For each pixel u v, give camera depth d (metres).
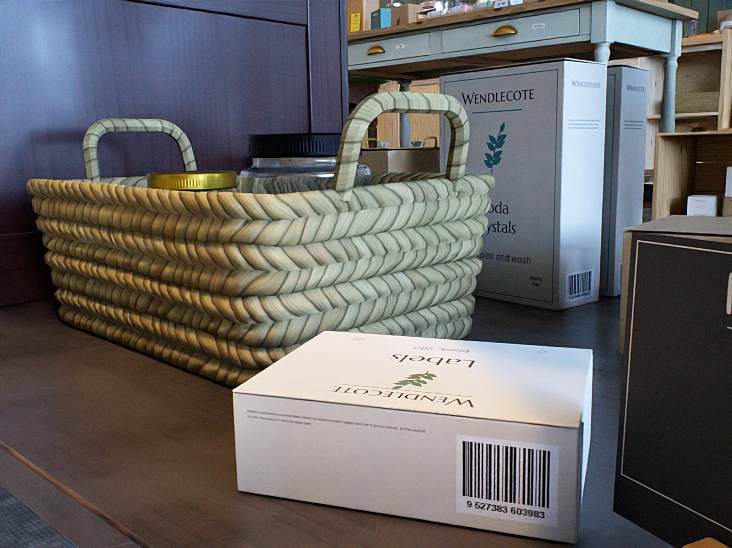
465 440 0.231
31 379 0.405
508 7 2.633
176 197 0.371
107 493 0.267
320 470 0.251
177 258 0.387
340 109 0.853
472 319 0.526
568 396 0.243
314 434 0.250
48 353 0.458
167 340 0.419
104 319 0.483
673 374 0.205
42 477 0.285
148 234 0.409
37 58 0.604
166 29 0.685
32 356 0.452
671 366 0.206
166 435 0.321
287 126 0.803
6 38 0.585
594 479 0.270
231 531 0.238
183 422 0.336
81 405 0.361
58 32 0.614
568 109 0.525
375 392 0.252
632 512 0.222
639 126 0.598
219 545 0.230
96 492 0.268
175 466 0.289
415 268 0.424
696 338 0.197
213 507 0.255
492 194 0.581
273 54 0.779
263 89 0.774
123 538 0.241
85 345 0.475
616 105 0.569
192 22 0.705
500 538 0.231
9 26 0.585
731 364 0.188
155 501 0.260
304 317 0.369
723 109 2.309
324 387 0.258
